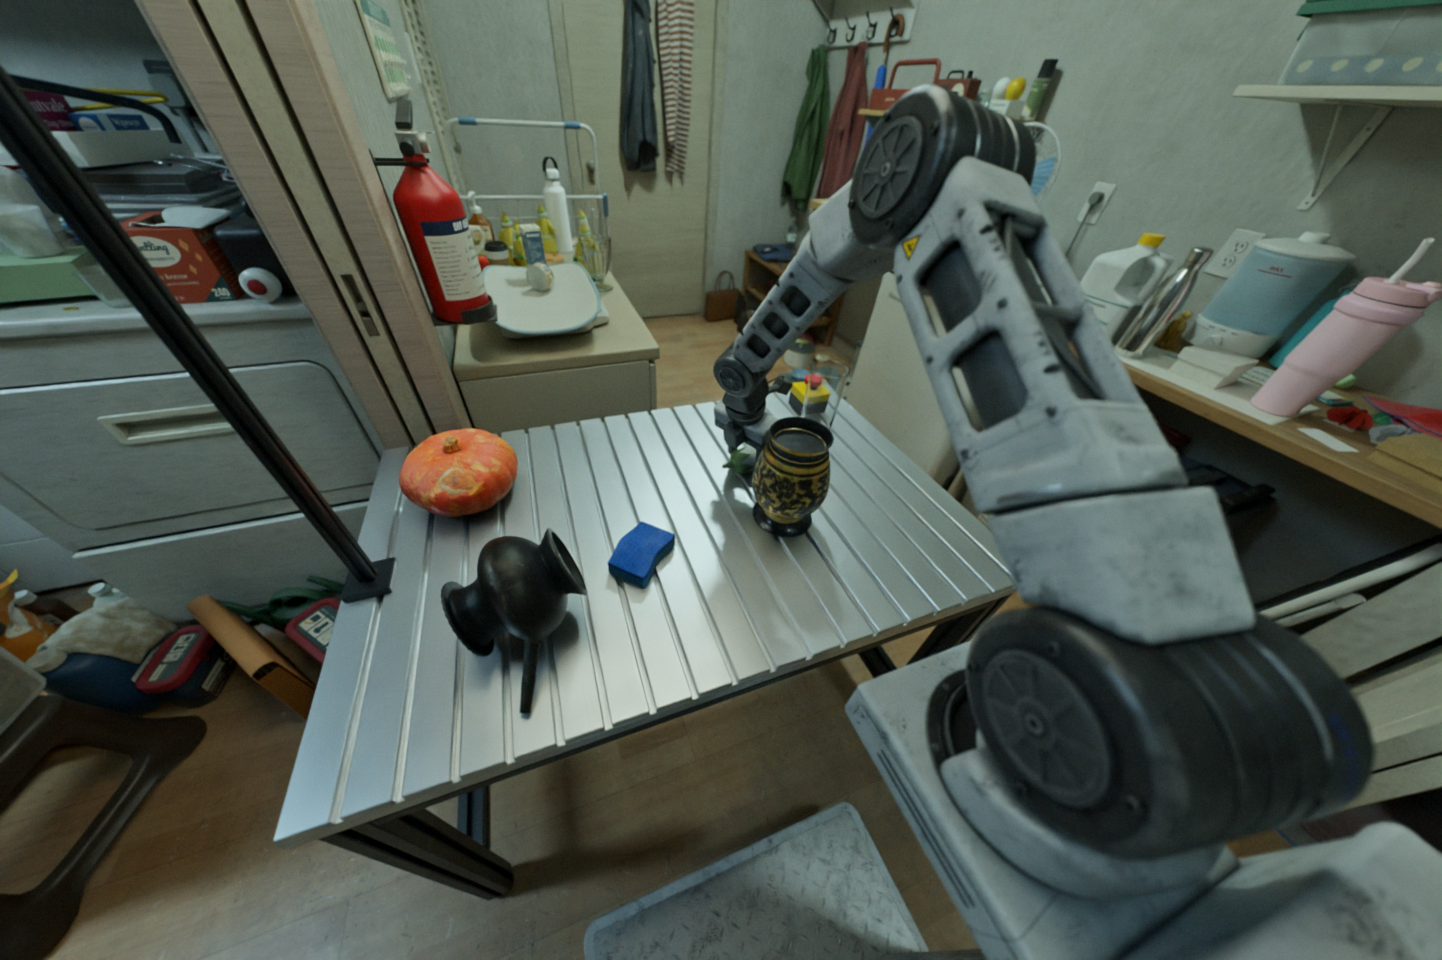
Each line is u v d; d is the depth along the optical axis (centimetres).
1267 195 117.8
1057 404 23.7
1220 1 118.7
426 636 57.7
